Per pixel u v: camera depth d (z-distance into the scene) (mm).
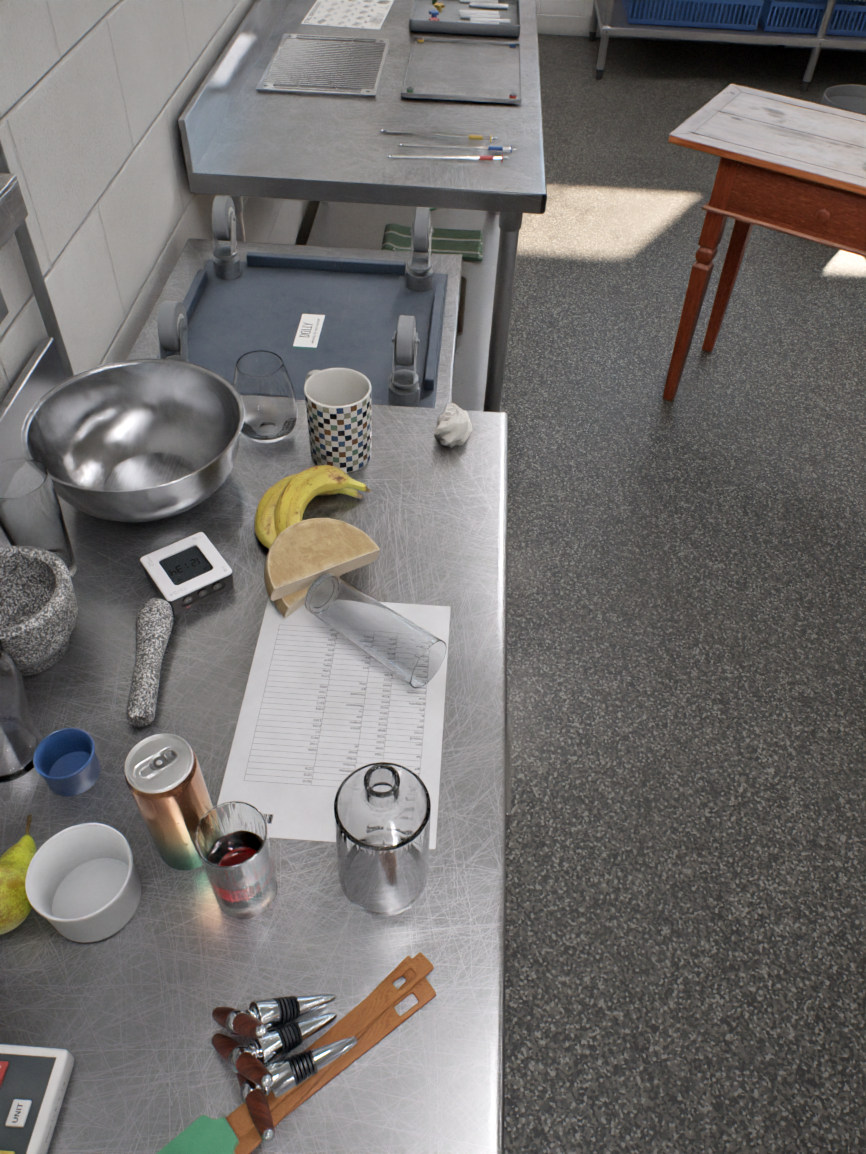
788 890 1736
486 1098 688
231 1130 653
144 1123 669
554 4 5101
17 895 737
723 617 2206
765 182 2242
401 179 1784
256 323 1554
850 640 2170
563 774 1892
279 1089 658
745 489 2535
